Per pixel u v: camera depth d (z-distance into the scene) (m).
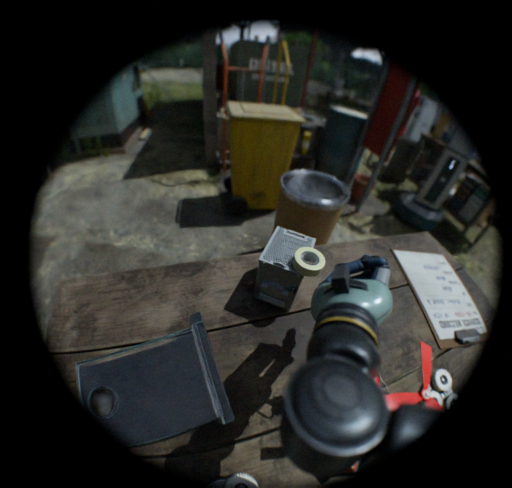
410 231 2.215
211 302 0.445
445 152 1.743
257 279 0.415
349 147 2.212
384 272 0.253
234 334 0.403
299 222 1.200
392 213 2.418
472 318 0.485
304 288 0.500
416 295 0.521
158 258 1.530
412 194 2.314
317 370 0.124
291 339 0.410
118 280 0.450
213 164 2.639
